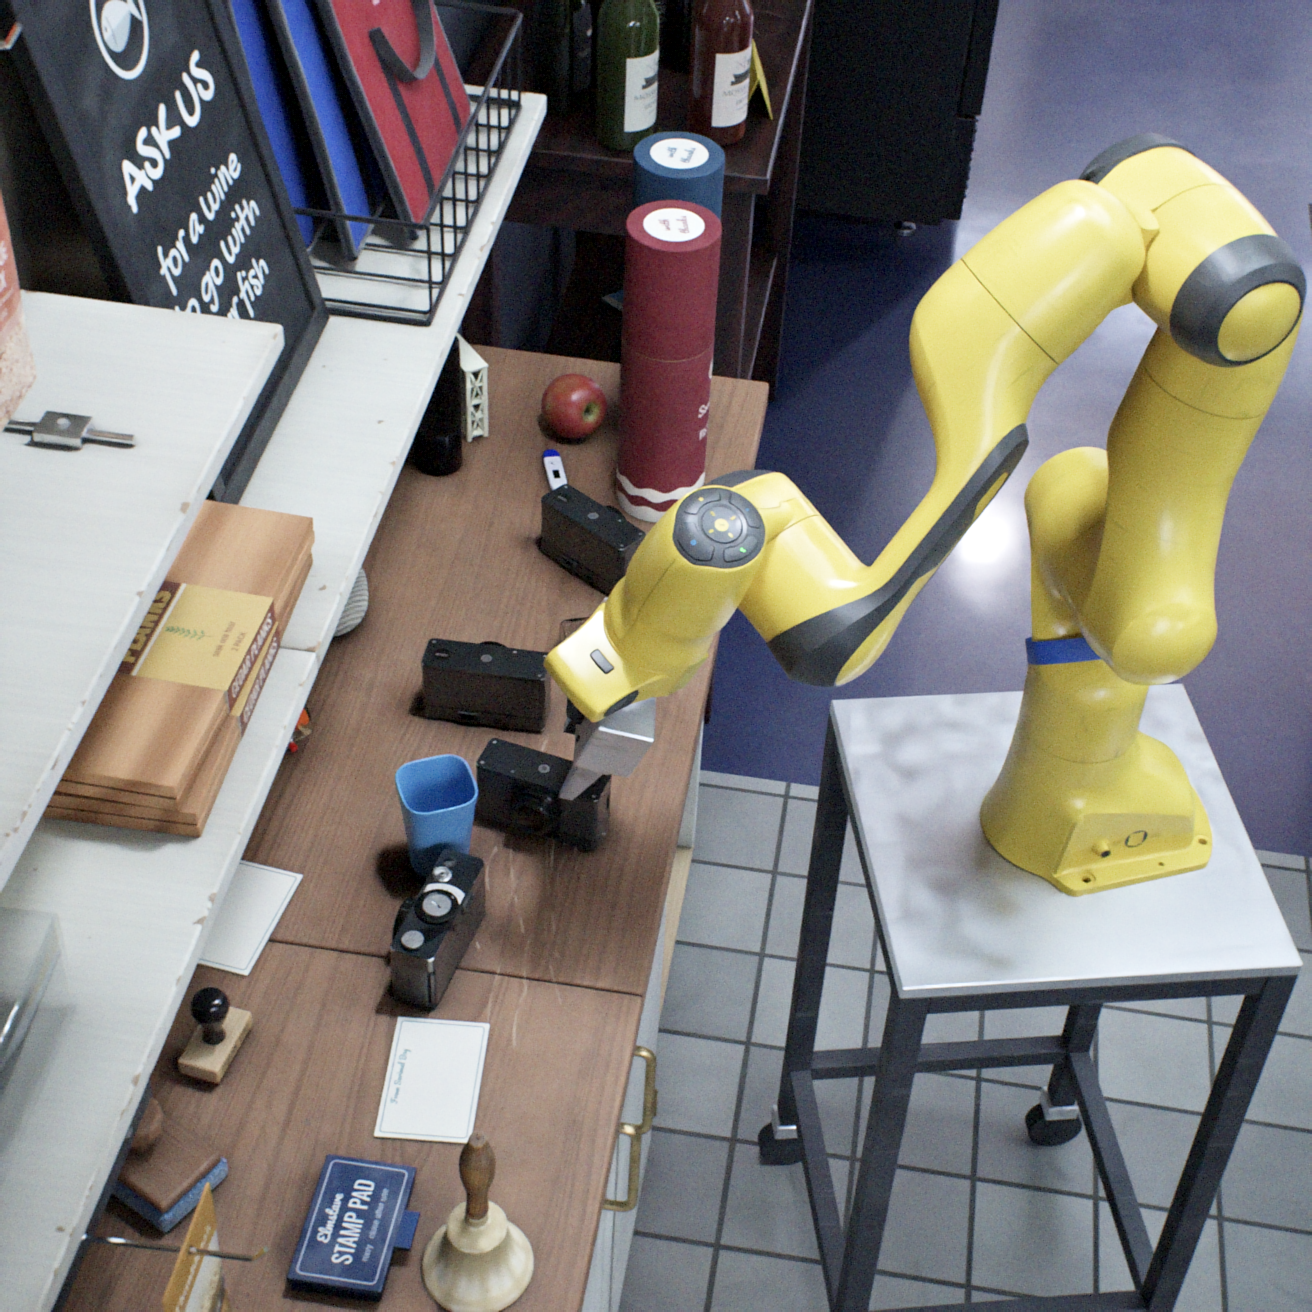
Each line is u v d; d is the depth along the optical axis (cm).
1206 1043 290.0
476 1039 172.8
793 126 357.4
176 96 161.5
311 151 191.8
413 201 195.2
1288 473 386.9
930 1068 261.2
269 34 181.9
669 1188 268.4
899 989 193.3
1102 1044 288.8
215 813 143.9
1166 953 197.2
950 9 402.2
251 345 141.3
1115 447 176.6
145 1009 131.6
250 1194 161.4
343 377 181.8
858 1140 275.2
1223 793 213.0
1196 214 157.3
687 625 158.8
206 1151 160.4
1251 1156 276.9
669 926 284.6
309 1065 170.3
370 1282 154.6
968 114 417.9
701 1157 272.0
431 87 201.7
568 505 213.8
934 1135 276.4
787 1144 268.6
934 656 345.1
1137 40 511.3
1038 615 191.5
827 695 336.9
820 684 163.8
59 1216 120.8
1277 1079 286.2
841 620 159.9
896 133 420.4
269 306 176.2
